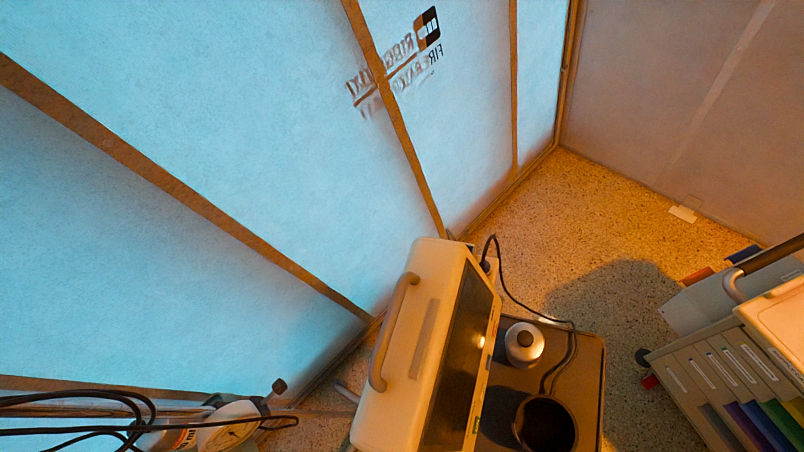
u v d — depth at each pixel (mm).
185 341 993
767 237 1446
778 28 962
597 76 1539
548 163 2036
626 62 1388
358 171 1081
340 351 1706
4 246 588
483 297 523
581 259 1687
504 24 1147
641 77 1384
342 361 1768
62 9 482
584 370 730
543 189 1954
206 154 737
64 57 510
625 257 1630
